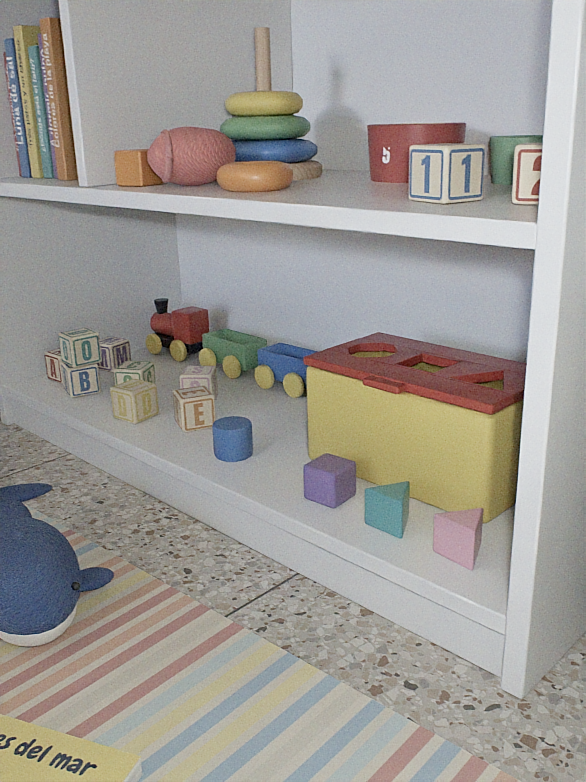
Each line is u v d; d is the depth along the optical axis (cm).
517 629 52.1
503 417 62.6
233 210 61.8
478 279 83.3
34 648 59.5
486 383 74.0
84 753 47.5
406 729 50.6
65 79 85.3
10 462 94.0
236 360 102.0
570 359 46.8
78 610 64.1
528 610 51.1
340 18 87.1
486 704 53.3
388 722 51.3
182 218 116.9
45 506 82.9
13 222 99.9
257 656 58.0
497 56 75.2
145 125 81.0
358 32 85.9
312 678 55.6
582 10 38.9
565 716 51.9
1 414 105.9
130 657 58.3
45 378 105.7
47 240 103.8
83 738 50.6
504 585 56.5
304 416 89.7
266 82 79.2
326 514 67.4
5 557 59.1
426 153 54.0
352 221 53.4
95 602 65.1
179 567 70.9
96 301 111.4
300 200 59.0
